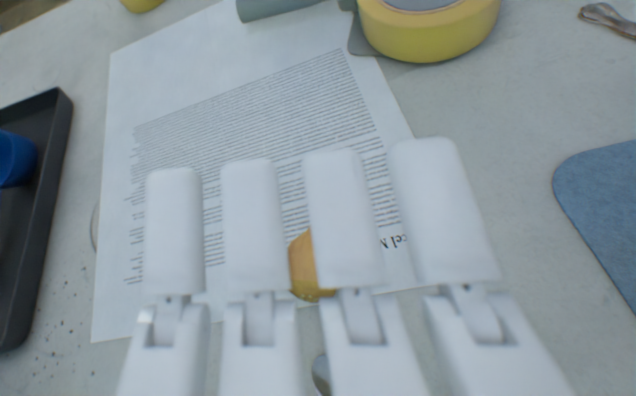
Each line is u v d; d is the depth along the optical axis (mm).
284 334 68
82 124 473
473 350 59
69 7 653
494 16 271
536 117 252
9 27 2550
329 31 367
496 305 65
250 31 417
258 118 354
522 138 250
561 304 204
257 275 75
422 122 284
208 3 478
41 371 327
